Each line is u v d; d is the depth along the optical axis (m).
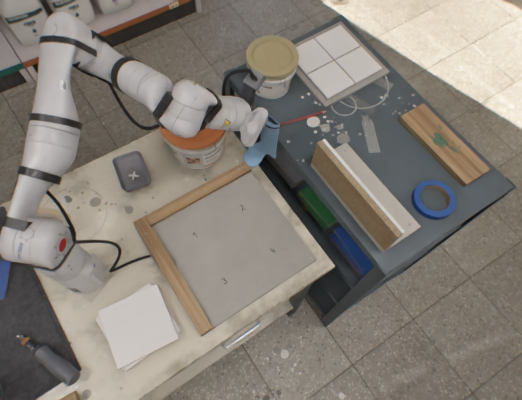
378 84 1.301
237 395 1.719
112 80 0.856
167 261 1.138
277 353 1.787
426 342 1.831
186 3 2.475
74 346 1.067
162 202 1.234
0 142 2.149
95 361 1.055
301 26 2.549
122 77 0.835
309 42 1.334
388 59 2.469
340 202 1.132
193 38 2.479
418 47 2.513
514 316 1.893
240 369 1.758
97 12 2.339
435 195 1.153
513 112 2.344
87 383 1.035
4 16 2.057
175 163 1.288
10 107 2.237
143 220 1.183
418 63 2.464
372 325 1.850
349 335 1.829
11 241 0.832
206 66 2.400
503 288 1.942
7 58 2.186
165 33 2.486
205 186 1.233
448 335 1.847
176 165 1.285
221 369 1.755
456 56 2.494
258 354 1.784
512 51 2.519
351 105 1.265
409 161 1.193
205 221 1.201
